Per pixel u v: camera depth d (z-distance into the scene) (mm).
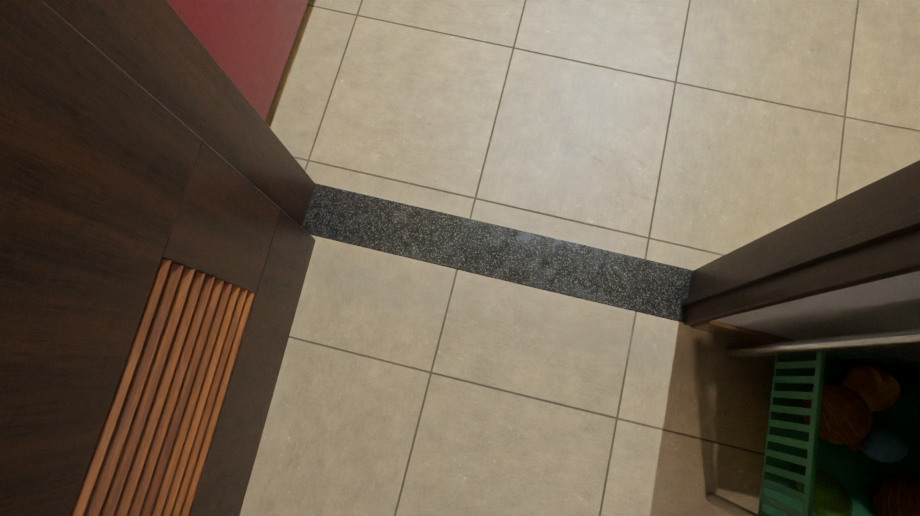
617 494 1031
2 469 471
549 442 1053
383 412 1068
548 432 1058
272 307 980
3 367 450
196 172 662
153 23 593
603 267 1131
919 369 844
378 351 1095
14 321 451
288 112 1219
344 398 1074
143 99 547
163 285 658
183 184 641
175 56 639
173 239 642
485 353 1093
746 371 1082
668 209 1161
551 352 1093
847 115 1209
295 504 1029
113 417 602
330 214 1161
